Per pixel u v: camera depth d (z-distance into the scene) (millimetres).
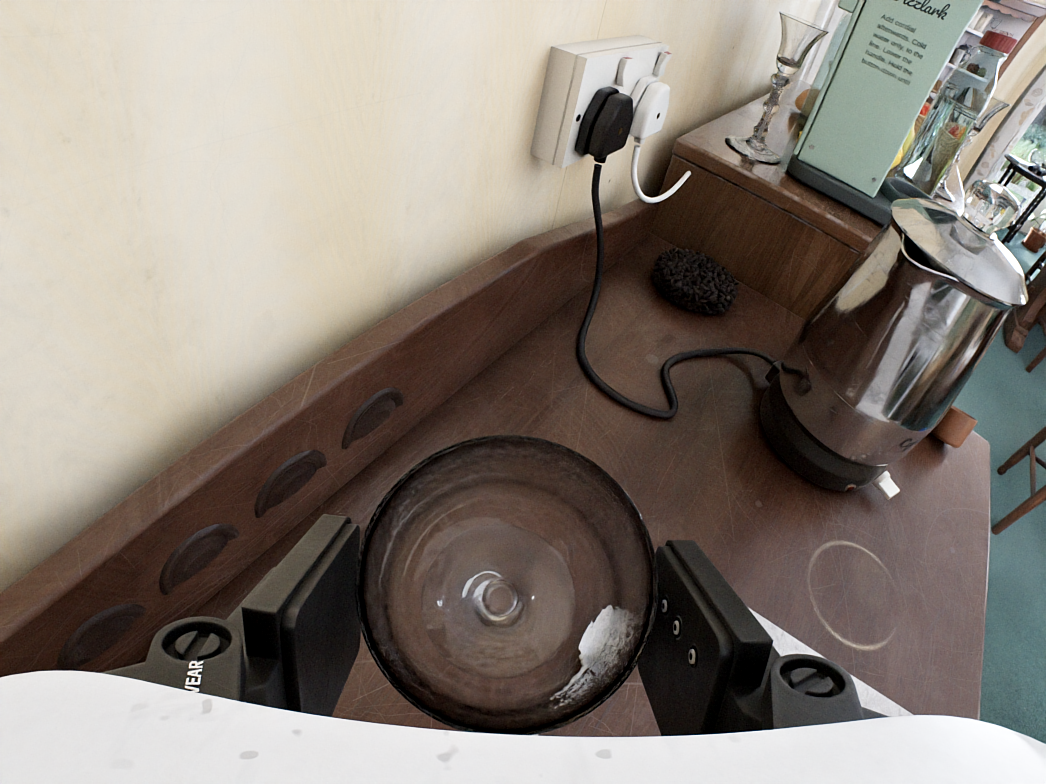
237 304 260
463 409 417
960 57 3068
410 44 254
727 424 453
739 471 421
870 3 427
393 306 379
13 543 200
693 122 702
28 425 185
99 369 207
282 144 229
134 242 192
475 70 306
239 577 301
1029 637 1330
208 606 284
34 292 164
